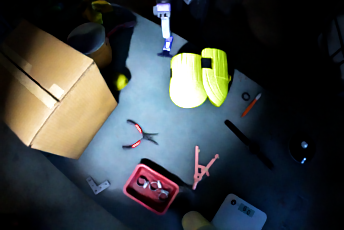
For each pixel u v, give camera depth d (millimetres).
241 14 2019
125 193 558
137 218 566
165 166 626
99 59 662
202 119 684
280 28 2000
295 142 617
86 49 608
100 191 585
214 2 2056
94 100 518
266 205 595
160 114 682
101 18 764
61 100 389
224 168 632
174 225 565
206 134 667
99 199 578
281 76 1777
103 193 585
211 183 615
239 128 681
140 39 782
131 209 575
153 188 598
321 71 1657
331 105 1703
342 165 1509
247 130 680
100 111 587
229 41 1871
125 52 758
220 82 591
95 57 640
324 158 1527
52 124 398
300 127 695
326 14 1607
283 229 1062
